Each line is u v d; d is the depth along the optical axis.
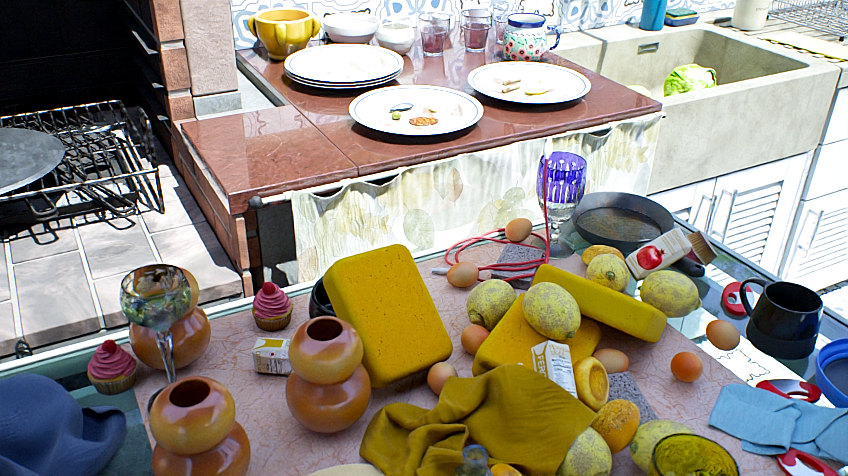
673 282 1.219
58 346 1.198
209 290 1.279
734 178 2.084
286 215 1.339
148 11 1.527
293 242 1.372
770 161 2.137
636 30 2.359
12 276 1.298
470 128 1.464
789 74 2.019
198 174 1.448
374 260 1.109
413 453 0.946
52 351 1.156
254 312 1.200
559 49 2.187
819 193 2.322
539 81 1.662
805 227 2.374
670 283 1.219
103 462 0.955
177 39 1.511
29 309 1.214
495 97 1.543
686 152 1.925
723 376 1.132
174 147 1.630
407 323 1.093
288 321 1.216
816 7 2.593
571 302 1.081
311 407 0.972
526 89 1.601
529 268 1.334
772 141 2.075
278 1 1.854
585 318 1.161
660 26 2.350
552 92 1.623
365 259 1.103
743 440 1.019
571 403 0.965
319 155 1.348
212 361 1.143
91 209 1.476
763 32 2.403
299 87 1.644
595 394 1.019
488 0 2.143
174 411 0.846
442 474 0.938
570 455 0.917
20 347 1.143
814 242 2.455
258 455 0.986
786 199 2.251
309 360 0.944
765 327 1.149
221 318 1.234
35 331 1.168
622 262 1.266
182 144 1.534
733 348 1.166
